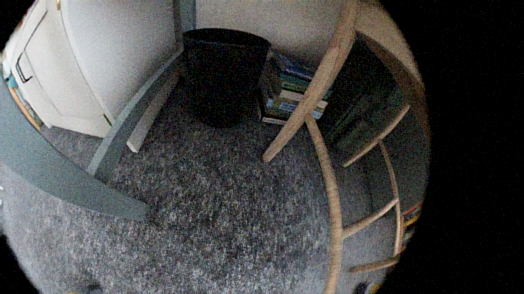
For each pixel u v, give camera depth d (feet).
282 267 0.686
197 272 0.705
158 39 1.094
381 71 0.344
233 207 1.003
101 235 0.774
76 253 0.589
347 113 0.917
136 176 1.119
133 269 0.660
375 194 0.812
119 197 0.602
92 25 0.368
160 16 0.943
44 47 0.270
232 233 0.886
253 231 0.889
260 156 1.268
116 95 0.808
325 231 0.802
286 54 1.411
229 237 0.869
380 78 0.391
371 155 1.053
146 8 0.703
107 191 0.507
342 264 0.520
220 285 0.640
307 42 1.148
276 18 1.042
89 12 0.289
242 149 1.309
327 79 0.445
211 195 1.057
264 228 0.897
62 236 0.633
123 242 0.781
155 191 1.056
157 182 1.101
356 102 0.766
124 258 0.702
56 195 0.230
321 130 1.349
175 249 0.804
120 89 0.833
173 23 1.244
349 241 0.656
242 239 0.857
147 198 1.017
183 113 1.567
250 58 0.779
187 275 0.687
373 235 0.538
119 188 1.041
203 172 1.169
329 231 0.792
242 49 0.711
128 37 0.702
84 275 0.472
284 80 1.080
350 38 0.221
